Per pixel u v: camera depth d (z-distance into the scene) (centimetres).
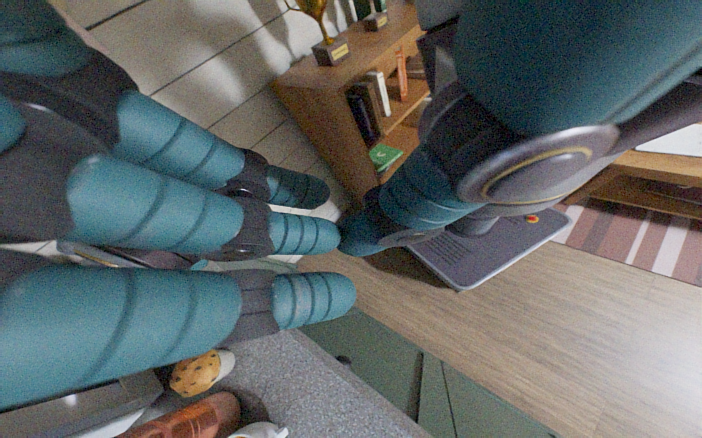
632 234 106.6
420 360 74.7
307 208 12.7
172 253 15.6
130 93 6.3
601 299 96.9
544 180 5.1
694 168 77.3
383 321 113.1
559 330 94.7
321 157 110.7
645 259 100.2
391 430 27.2
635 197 103.6
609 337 89.9
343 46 64.1
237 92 68.0
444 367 78.6
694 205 96.1
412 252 104.4
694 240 99.6
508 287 107.8
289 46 72.1
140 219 5.2
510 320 100.7
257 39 64.6
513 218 97.9
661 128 24.0
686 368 80.6
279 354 35.0
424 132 6.5
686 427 73.8
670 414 76.0
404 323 110.4
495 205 50.8
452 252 96.6
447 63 29.6
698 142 81.2
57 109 5.1
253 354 35.9
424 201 7.0
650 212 109.8
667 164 80.2
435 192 6.6
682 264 96.1
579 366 87.5
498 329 100.0
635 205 102.5
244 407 32.3
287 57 73.4
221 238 7.0
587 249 107.8
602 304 95.9
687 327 86.1
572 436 78.6
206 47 57.3
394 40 66.0
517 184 5.1
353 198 151.5
